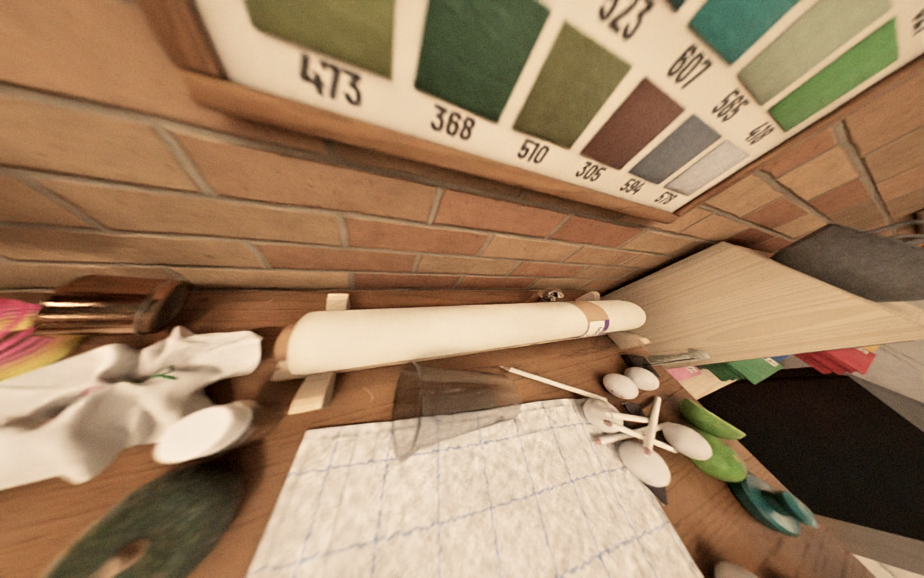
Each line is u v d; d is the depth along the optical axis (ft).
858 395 2.081
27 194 0.481
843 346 0.997
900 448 1.777
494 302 1.304
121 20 0.309
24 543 0.377
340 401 0.677
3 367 0.504
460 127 0.492
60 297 0.498
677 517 0.683
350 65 0.370
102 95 0.370
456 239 0.921
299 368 0.541
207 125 0.431
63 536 0.392
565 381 0.984
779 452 2.248
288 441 0.572
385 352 0.616
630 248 1.330
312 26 0.323
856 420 2.010
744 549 0.666
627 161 0.665
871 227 1.857
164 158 0.468
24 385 0.487
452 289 1.390
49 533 0.390
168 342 0.639
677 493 0.740
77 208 0.527
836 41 0.472
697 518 0.697
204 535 0.375
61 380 0.518
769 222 1.366
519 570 0.502
